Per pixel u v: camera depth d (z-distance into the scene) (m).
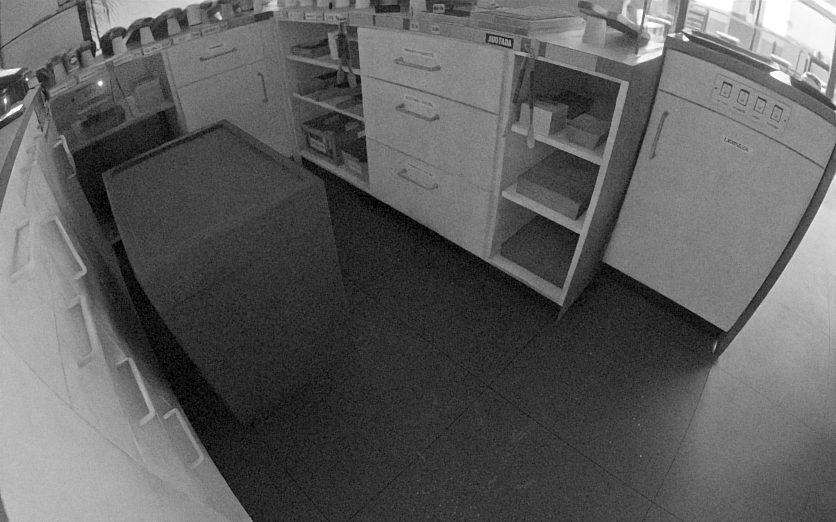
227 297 0.804
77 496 0.196
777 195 0.828
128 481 0.318
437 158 1.315
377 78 1.329
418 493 0.922
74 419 0.284
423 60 1.130
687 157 0.994
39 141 0.694
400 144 1.413
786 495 0.754
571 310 1.383
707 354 1.203
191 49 1.391
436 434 1.048
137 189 0.894
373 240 1.683
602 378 1.165
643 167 1.117
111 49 1.475
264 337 0.944
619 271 1.450
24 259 0.349
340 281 1.060
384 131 1.440
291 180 0.888
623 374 1.171
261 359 0.972
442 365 1.222
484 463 0.981
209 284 0.754
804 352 1.151
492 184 1.214
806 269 1.523
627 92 0.779
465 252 1.574
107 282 0.947
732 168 0.904
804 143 0.703
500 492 0.918
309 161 2.149
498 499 0.904
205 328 0.794
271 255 0.844
